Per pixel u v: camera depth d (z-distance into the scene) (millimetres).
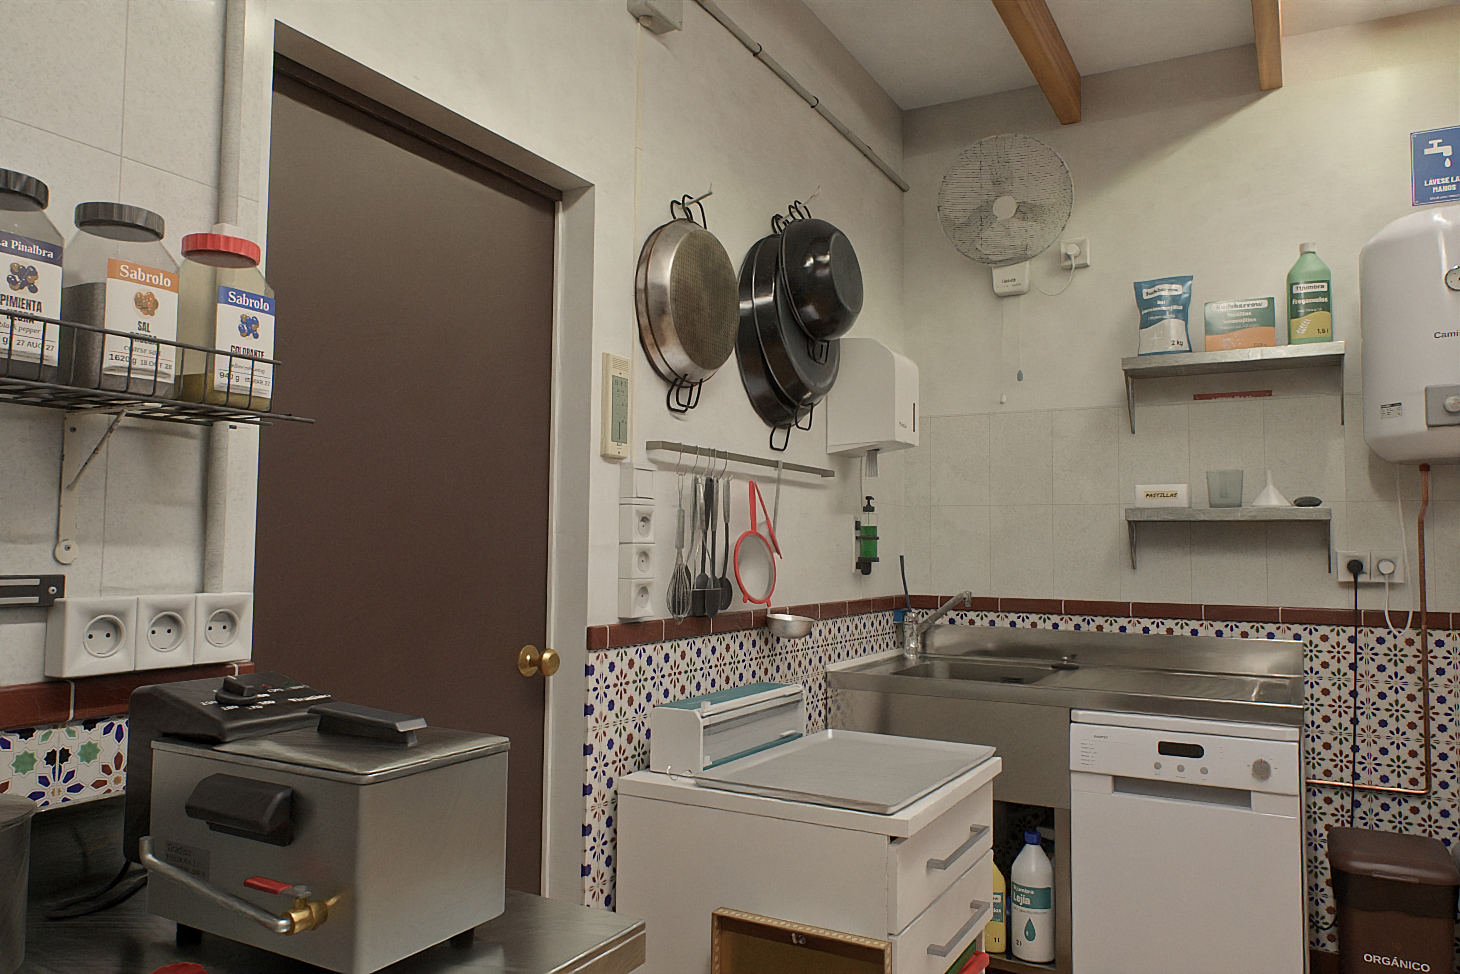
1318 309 2818
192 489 1268
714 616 2302
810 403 2671
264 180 1370
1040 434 3310
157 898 1009
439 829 952
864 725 2846
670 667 2207
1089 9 2904
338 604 1576
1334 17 2916
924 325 3528
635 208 2129
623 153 2103
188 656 1217
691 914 1892
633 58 2141
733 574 2460
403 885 913
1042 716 2613
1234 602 3008
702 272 2219
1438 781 2743
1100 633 3162
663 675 2183
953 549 3428
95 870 1134
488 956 962
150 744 1055
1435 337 2471
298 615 1513
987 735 2678
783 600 2704
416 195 1732
